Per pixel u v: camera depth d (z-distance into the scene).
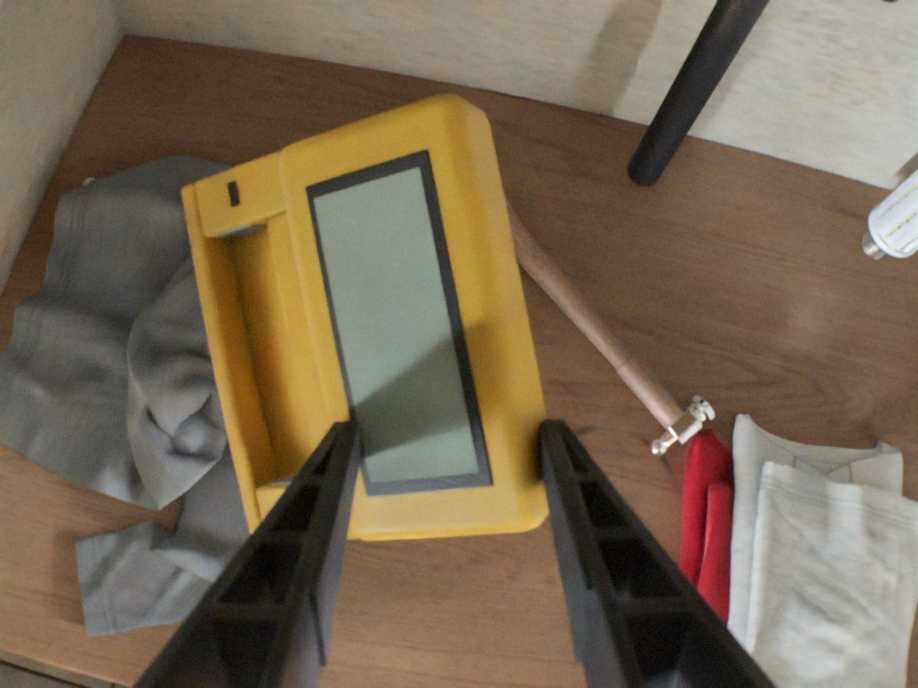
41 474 0.417
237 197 0.137
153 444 0.404
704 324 0.509
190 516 0.418
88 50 0.503
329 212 0.124
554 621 0.422
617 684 0.069
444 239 0.117
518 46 0.514
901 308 0.536
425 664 0.405
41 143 0.471
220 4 0.511
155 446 0.404
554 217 0.527
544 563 0.435
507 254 0.125
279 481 0.144
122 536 0.409
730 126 0.554
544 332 0.492
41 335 0.441
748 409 0.488
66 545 0.404
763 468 0.448
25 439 0.419
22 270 0.465
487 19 0.493
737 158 0.570
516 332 0.122
